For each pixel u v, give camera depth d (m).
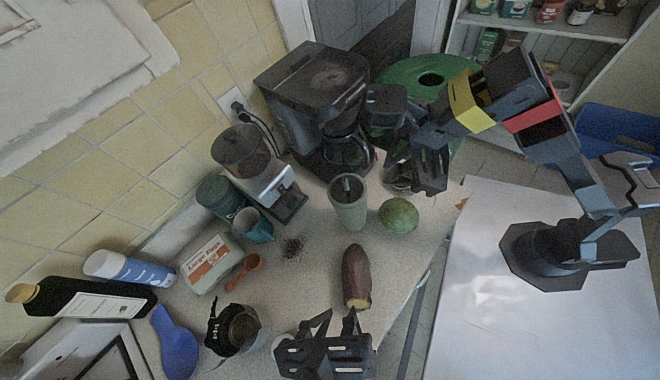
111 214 0.514
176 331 0.550
